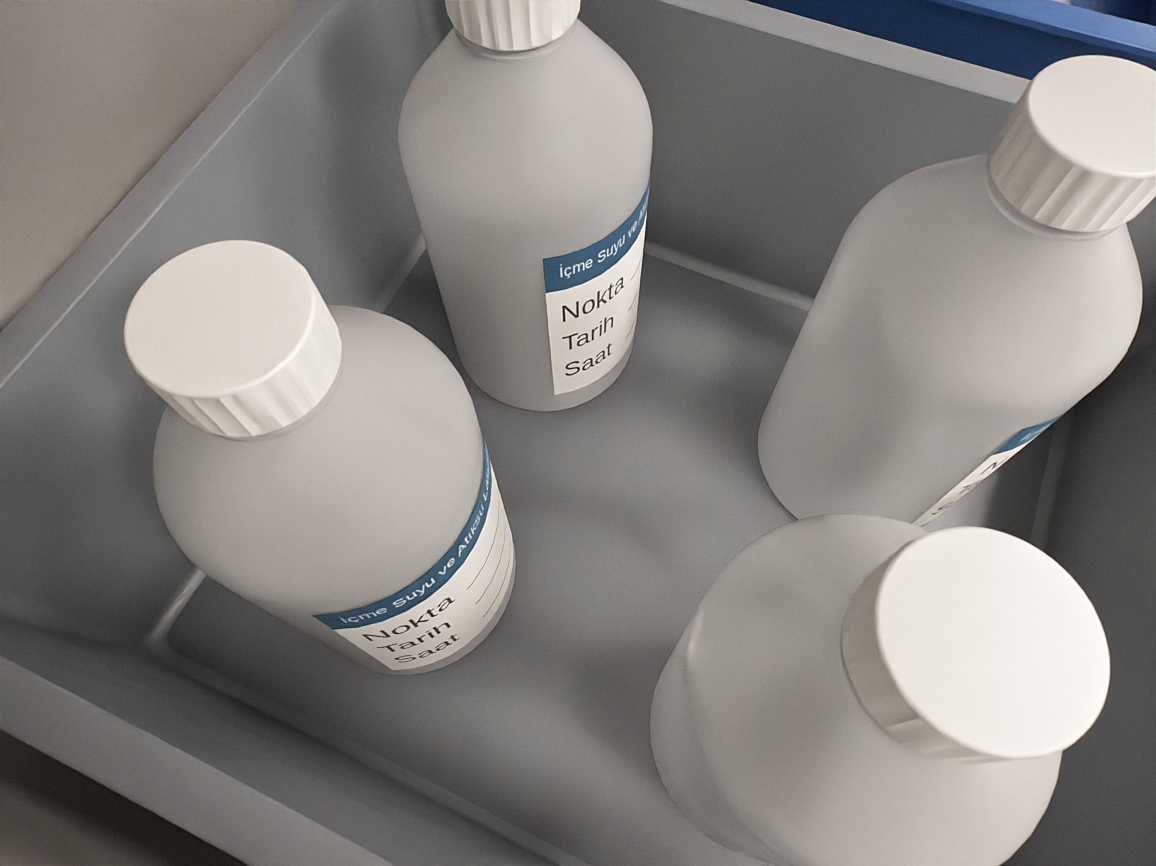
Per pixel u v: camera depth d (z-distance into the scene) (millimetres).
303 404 196
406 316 461
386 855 209
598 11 364
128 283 296
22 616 302
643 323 459
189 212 311
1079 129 210
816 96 353
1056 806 304
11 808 248
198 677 371
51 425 288
